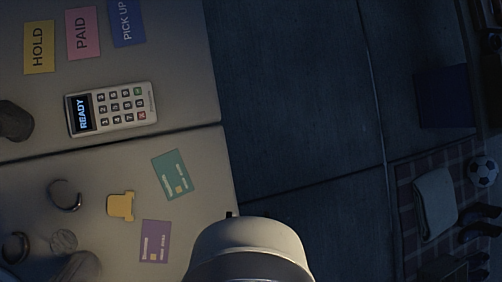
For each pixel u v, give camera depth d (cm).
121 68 54.5
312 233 148.6
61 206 51.0
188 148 58.1
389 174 163.2
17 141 47.0
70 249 51.3
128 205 53.9
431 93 157.6
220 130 60.1
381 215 161.6
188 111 58.2
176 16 57.5
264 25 141.9
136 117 53.4
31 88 49.5
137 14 55.1
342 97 154.1
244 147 138.6
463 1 127.4
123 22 54.3
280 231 18.9
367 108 158.8
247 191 138.9
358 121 157.0
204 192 59.0
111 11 53.6
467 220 177.8
